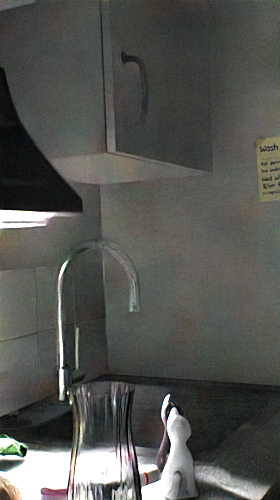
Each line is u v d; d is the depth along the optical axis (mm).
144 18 1287
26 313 1455
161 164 1386
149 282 1710
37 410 1400
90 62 1183
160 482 961
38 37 1233
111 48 1165
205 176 1631
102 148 1176
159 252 1695
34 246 1498
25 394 1445
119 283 1751
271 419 1271
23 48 1249
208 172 1581
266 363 1572
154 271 1703
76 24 1194
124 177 1601
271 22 1549
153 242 1702
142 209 1714
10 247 1420
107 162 1305
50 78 1223
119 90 1185
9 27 1262
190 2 1502
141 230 1717
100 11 1174
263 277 1570
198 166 1521
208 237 1631
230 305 1610
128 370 1745
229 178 1603
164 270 1689
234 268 1602
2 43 1271
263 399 1469
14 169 476
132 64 1235
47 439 1187
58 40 1213
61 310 1444
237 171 1593
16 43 1256
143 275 1718
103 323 1755
